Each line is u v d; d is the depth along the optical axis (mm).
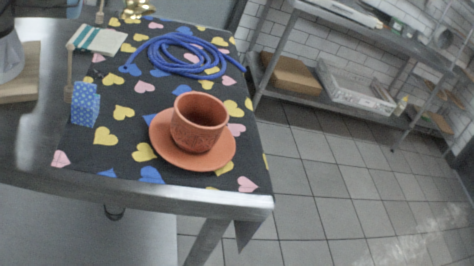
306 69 2242
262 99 2412
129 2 403
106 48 638
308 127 2341
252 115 628
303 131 2280
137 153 468
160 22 816
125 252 1008
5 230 865
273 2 2108
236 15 2149
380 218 1859
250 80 2547
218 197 459
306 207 1743
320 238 1604
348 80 2489
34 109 456
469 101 2593
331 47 2405
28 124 430
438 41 2362
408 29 1976
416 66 2596
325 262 1493
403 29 2162
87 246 968
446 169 2690
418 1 2124
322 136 2316
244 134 575
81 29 660
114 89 557
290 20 1628
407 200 2092
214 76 676
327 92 2181
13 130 410
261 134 2096
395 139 2708
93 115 460
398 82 2712
